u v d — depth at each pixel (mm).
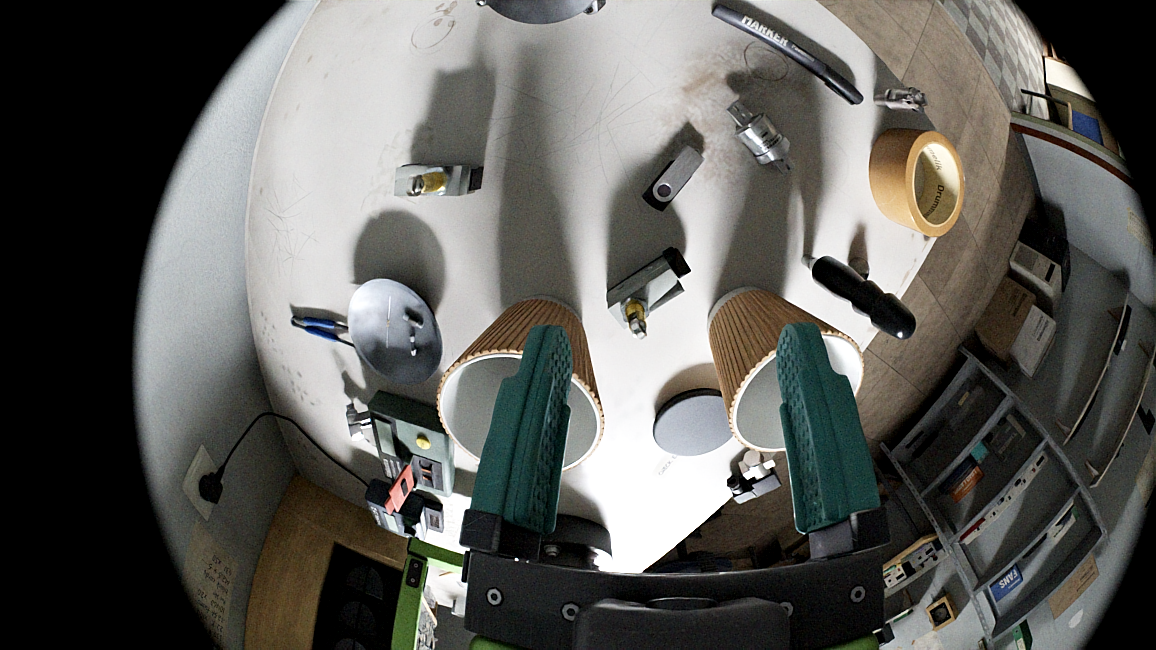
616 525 472
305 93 80
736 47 151
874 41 524
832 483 75
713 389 325
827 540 78
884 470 2104
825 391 90
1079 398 665
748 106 181
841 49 143
